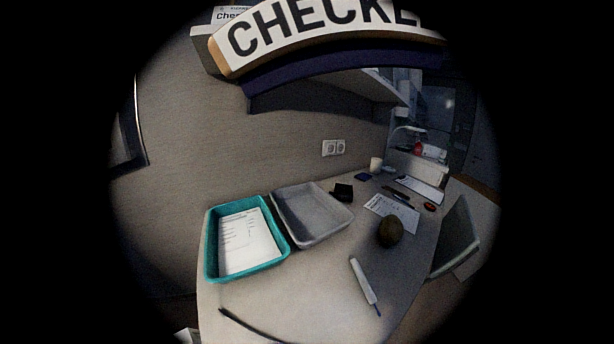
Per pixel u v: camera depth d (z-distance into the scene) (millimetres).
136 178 189
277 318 132
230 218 341
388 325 99
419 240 252
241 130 360
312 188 500
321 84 423
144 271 236
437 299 372
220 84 258
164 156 241
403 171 813
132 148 149
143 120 155
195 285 462
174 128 234
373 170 706
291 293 177
